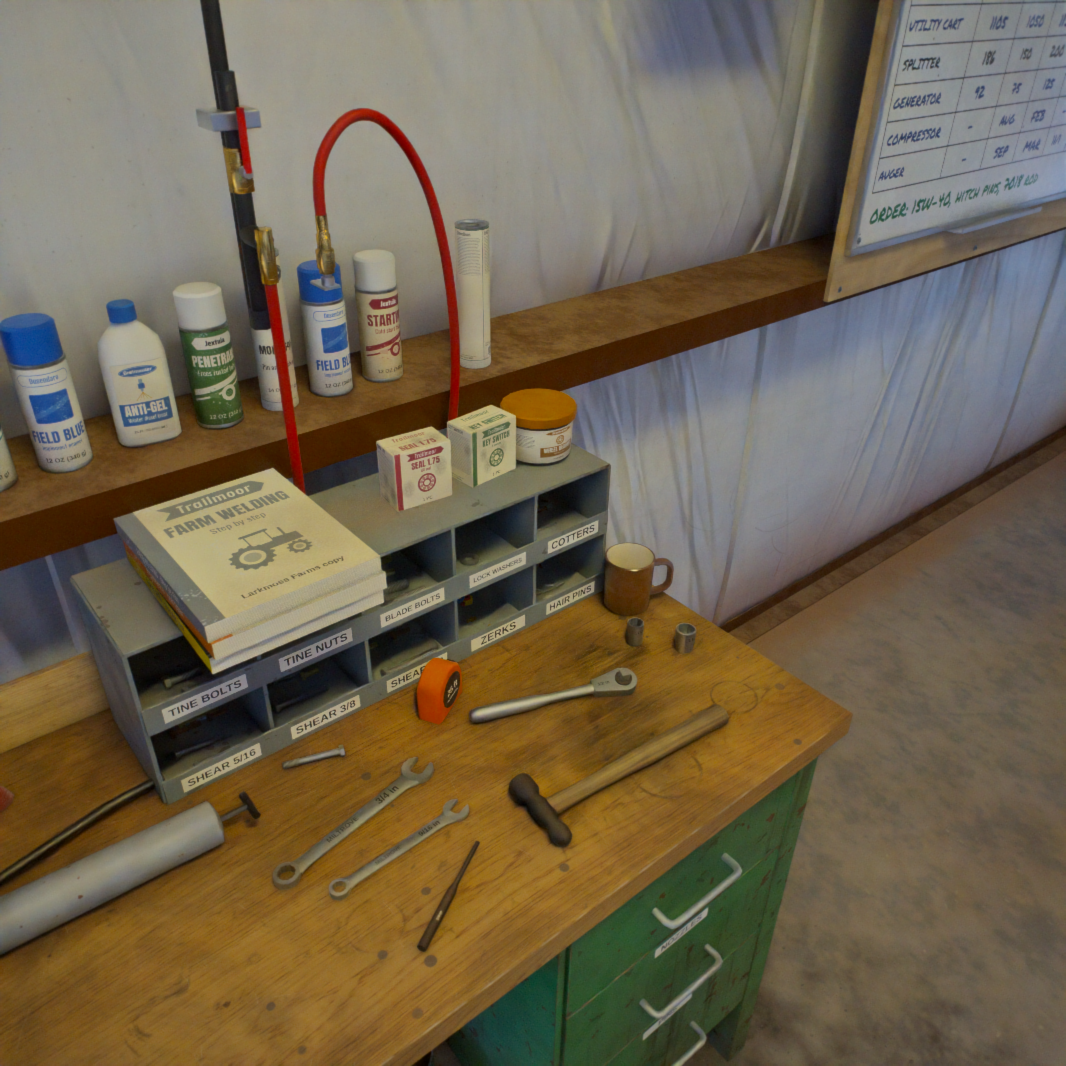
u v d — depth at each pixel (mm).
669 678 1369
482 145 1552
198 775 1161
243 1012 928
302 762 1206
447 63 1443
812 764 1364
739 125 1926
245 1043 901
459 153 1529
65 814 1135
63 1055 889
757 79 1899
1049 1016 1861
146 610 1092
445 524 1269
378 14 1339
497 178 1602
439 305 1664
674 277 2014
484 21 1452
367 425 1398
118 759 1214
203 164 1279
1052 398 3823
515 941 999
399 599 1261
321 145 1134
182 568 1053
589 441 2051
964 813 2302
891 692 2680
